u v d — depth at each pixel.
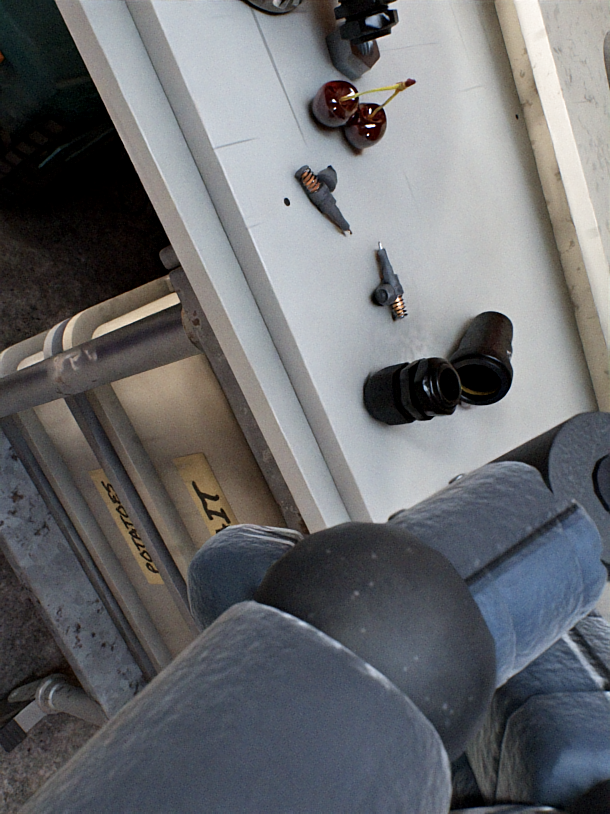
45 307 1.381
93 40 0.340
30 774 1.253
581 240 0.574
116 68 0.343
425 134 0.500
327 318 0.403
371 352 0.427
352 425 0.406
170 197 0.358
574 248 0.621
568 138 0.553
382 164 0.459
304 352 0.386
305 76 0.415
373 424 0.420
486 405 0.514
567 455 0.070
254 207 0.372
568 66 0.561
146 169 0.359
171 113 0.364
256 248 0.370
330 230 0.414
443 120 0.520
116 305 0.739
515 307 0.563
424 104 0.504
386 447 0.426
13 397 0.705
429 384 0.380
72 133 1.019
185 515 0.756
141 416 0.720
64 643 0.923
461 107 0.541
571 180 0.563
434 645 0.056
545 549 0.064
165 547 0.797
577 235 0.574
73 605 0.933
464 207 0.526
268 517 0.685
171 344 0.504
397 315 0.438
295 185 0.397
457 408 0.487
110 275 1.492
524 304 0.575
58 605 0.919
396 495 0.427
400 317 0.437
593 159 0.574
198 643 0.058
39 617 1.299
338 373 0.403
